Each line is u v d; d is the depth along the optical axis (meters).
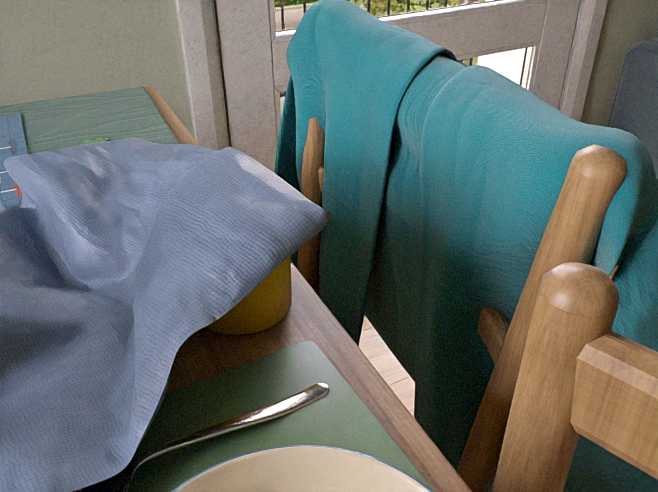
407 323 0.774
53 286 0.502
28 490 0.324
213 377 0.428
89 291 0.503
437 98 0.583
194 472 0.365
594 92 1.741
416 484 0.279
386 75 0.649
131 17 1.118
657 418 0.292
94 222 0.522
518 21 1.505
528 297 0.486
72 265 0.511
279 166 0.869
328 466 0.295
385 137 0.664
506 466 0.359
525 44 1.551
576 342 0.307
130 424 0.357
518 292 0.546
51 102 0.854
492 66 1.910
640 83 1.635
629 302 0.445
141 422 0.348
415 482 0.279
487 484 0.599
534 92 1.640
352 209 0.776
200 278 0.384
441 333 0.609
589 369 0.307
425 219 0.630
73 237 0.514
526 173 0.470
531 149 0.468
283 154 0.867
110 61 1.138
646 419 0.296
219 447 0.380
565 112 1.714
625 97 1.688
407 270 0.722
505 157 0.495
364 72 0.678
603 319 0.302
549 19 1.544
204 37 1.175
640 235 0.443
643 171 0.424
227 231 0.400
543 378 0.322
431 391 0.650
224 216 0.409
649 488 0.519
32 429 0.368
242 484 0.291
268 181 0.428
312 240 0.880
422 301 0.669
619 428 0.309
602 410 0.312
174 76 1.201
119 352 0.433
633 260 0.440
